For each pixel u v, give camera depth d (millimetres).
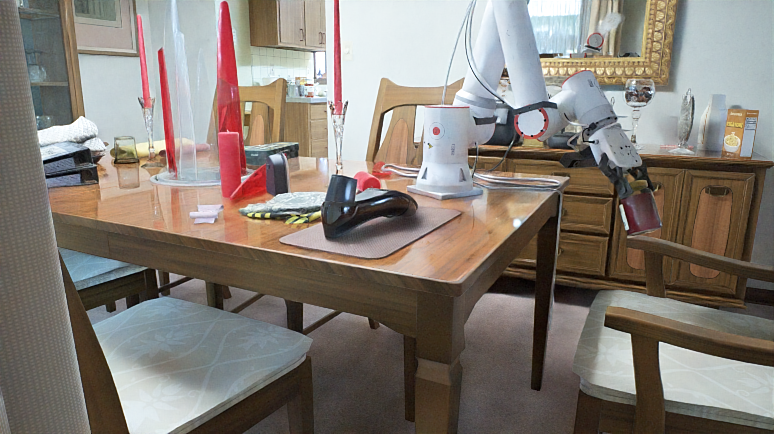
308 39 5043
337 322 2308
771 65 2314
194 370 985
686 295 2225
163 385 936
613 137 1178
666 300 1349
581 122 1231
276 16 4592
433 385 814
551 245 1652
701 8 2379
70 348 229
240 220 1090
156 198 1302
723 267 1267
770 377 968
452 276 773
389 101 2003
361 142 3252
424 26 2933
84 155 1543
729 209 2101
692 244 2185
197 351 1050
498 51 1352
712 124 2303
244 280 963
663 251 1343
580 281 2402
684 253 1315
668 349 1066
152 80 3837
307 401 1143
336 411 1671
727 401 911
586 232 2370
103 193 1359
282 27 4657
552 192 1405
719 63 2395
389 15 3004
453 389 820
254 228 1029
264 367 1019
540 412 1670
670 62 2476
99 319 2315
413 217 1109
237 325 1188
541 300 1710
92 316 2344
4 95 193
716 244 2147
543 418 1639
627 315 903
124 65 3611
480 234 996
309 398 1149
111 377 752
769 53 2308
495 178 1598
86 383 719
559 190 1484
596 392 991
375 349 2071
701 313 1251
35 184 207
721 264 1269
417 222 1068
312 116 4721
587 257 2378
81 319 707
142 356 1025
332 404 1708
